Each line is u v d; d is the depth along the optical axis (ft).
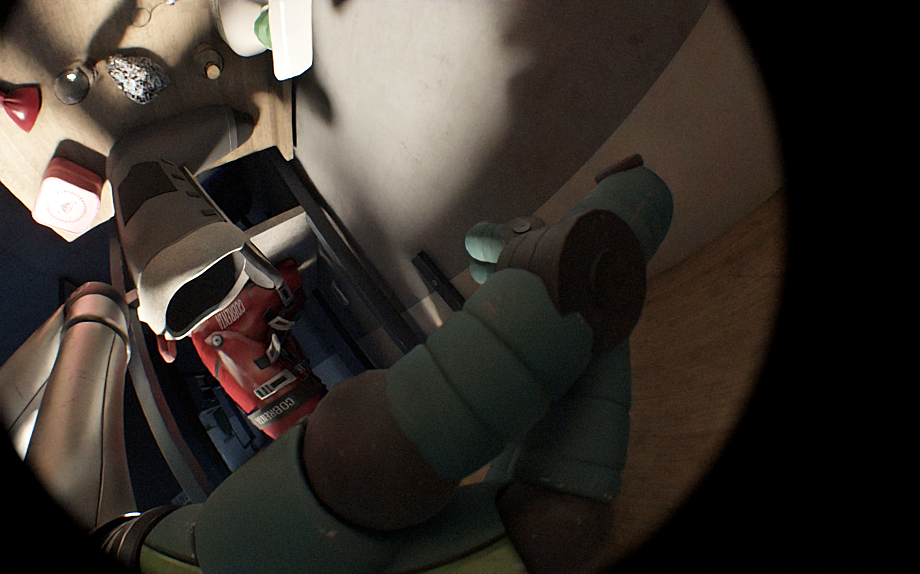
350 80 0.772
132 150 0.648
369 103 0.754
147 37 0.513
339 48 0.731
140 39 0.496
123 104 0.618
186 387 9.298
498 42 0.354
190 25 0.609
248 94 1.082
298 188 1.498
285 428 0.965
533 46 0.306
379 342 1.948
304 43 0.415
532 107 0.371
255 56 0.937
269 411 0.992
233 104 1.064
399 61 0.572
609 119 0.258
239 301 1.343
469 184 0.588
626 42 0.172
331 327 5.809
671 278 0.205
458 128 0.538
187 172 0.720
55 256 1.900
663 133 0.185
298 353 5.302
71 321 0.313
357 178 1.038
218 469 5.063
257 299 1.388
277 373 1.164
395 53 0.567
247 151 1.372
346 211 1.282
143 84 0.595
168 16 0.514
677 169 0.181
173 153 0.745
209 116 0.903
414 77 0.564
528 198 0.465
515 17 0.298
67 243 2.056
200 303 0.656
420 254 0.863
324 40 0.771
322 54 0.824
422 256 0.859
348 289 1.929
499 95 0.415
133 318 0.788
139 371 0.646
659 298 0.211
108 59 0.433
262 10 0.410
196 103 0.905
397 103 0.658
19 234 1.139
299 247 1.702
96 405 0.185
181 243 0.494
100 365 0.275
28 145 0.306
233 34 0.555
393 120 0.705
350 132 0.924
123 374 0.353
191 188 0.676
